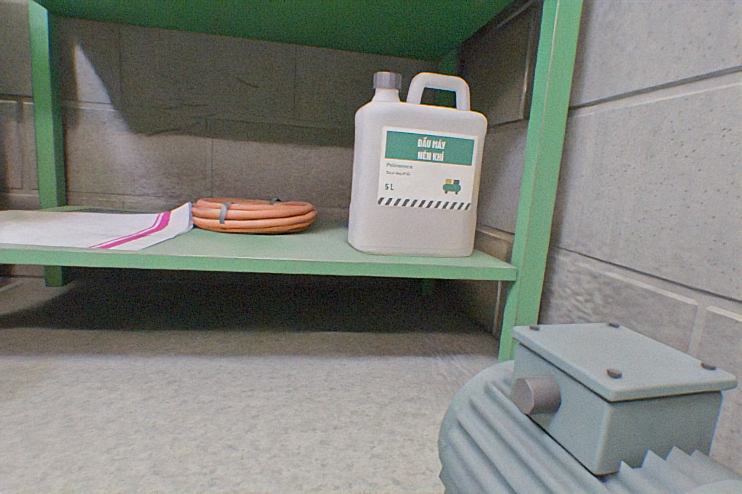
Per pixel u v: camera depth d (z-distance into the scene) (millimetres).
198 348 680
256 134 1006
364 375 631
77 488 373
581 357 245
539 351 264
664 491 213
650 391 216
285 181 1038
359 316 896
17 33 888
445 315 946
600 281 531
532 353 277
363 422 510
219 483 393
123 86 942
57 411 483
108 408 497
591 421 225
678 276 421
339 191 1064
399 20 763
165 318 799
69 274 967
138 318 788
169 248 554
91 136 950
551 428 255
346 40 900
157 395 533
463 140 606
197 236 662
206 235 677
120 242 561
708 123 395
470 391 343
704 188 397
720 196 381
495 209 837
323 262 553
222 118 991
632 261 482
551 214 585
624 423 219
